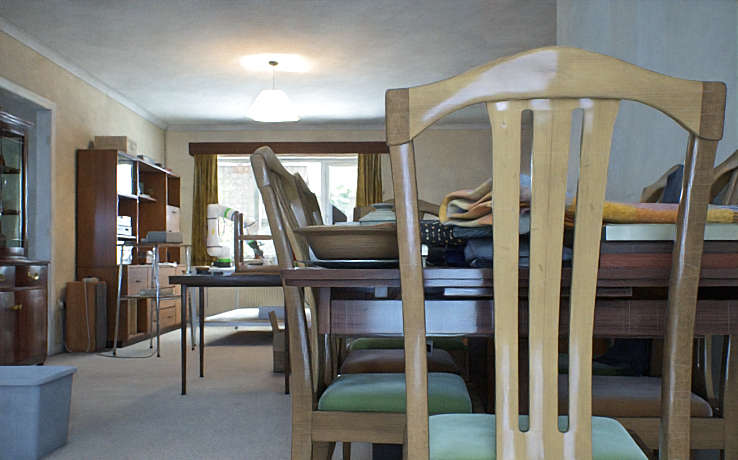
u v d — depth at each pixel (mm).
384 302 1367
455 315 1360
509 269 1127
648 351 2140
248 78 7283
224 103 8427
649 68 2656
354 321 1370
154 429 3539
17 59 5793
